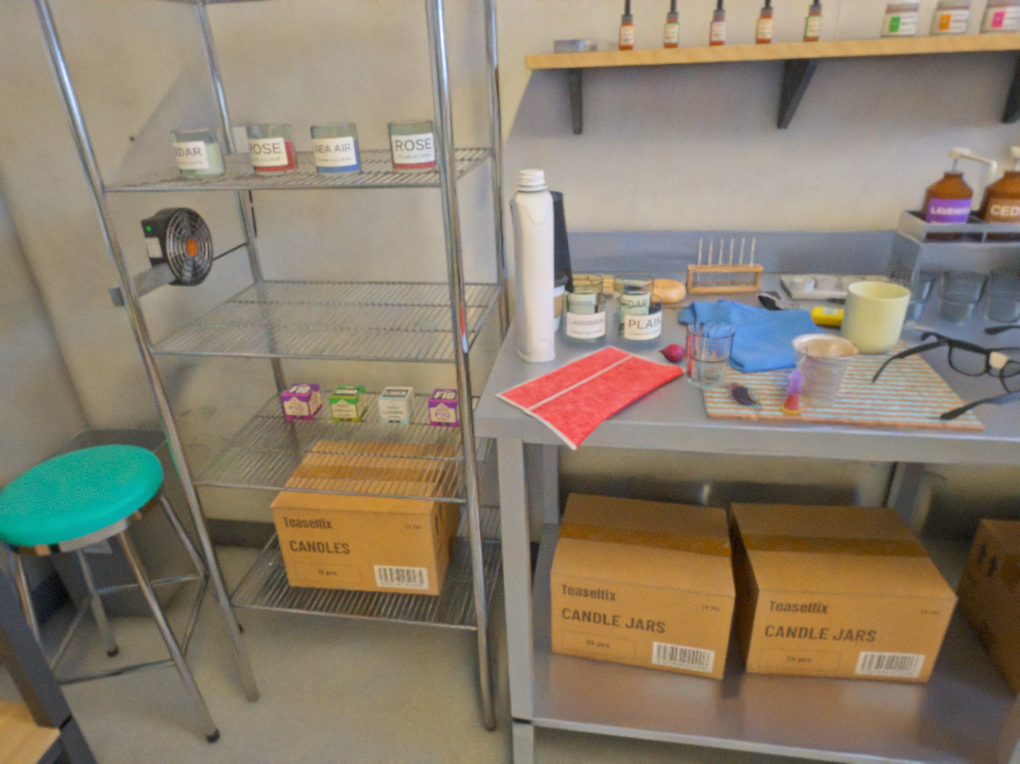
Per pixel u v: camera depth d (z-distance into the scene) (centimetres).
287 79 139.6
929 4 116.5
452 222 94.9
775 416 84.7
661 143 133.5
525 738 125.1
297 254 157.2
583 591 126.0
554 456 163.5
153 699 154.9
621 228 142.4
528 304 99.4
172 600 183.0
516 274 100.9
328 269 157.6
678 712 122.1
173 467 181.0
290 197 151.1
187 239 125.7
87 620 178.2
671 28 114.1
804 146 129.7
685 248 140.3
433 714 148.4
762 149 131.1
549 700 125.5
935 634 119.9
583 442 94.6
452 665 160.2
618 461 168.7
